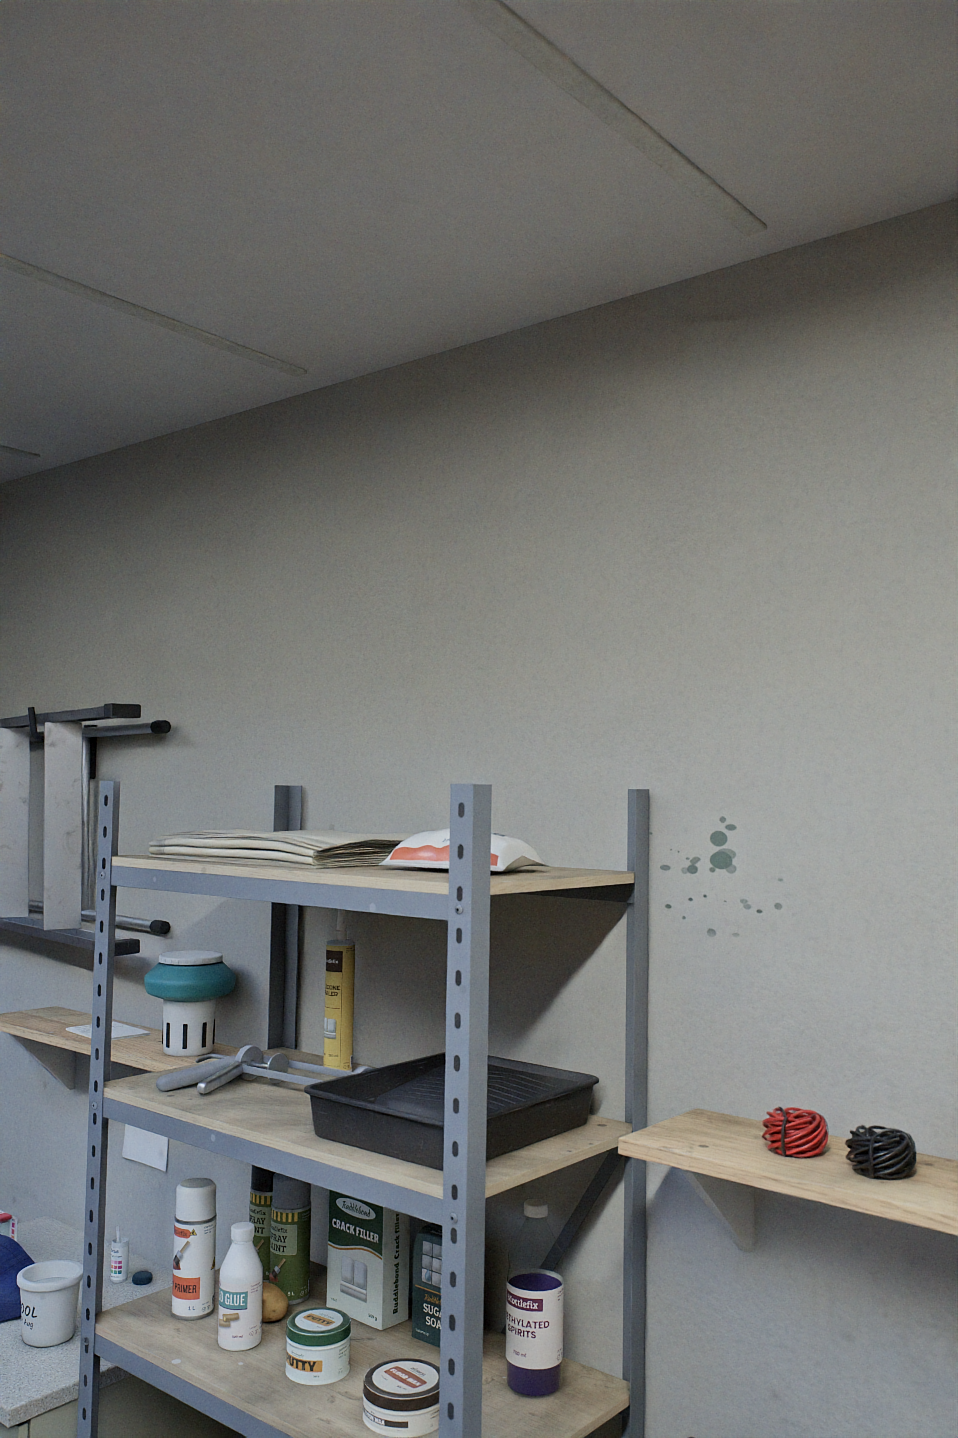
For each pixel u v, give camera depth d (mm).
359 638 2144
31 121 1368
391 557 2104
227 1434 2138
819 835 1573
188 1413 2075
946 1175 1367
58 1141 2661
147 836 2515
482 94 1300
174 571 2508
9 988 2829
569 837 1827
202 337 1991
